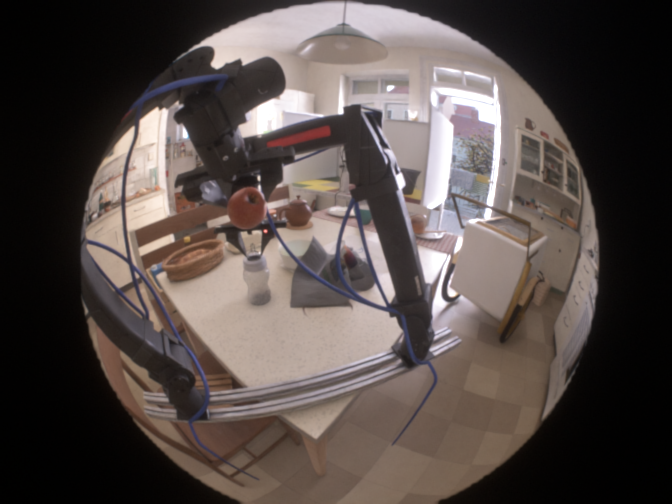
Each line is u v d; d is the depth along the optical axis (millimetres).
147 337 206
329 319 579
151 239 991
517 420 775
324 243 998
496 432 767
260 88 180
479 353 1360
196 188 257
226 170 238
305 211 1118
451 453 740
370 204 340
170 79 105
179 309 553
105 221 1247
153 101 113
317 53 644
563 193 1624
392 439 879
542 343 1316
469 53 1651
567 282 1780
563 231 1686
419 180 2775
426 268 837
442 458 725
